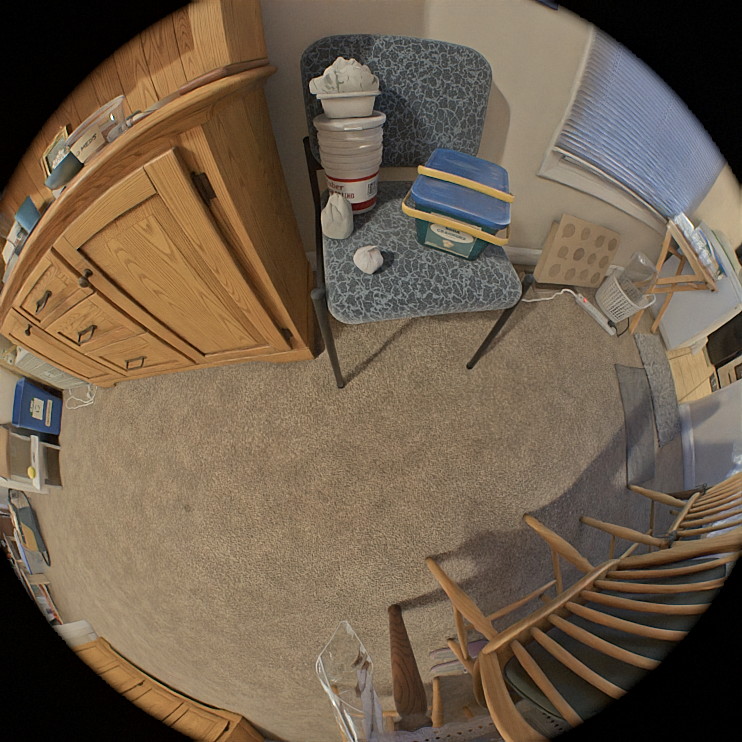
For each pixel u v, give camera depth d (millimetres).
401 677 242
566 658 98
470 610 369
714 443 411
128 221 215
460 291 432
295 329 672
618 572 214
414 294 427
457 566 642
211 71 100
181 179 198
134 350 563
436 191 349
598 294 973
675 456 693
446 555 658
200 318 507
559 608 232
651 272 977
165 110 94
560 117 329
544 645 159
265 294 507
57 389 745
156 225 247
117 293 334
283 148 484
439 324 921
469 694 365
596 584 230
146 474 705
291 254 651
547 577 592
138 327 464
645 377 849
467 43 183
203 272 382
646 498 645
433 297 428
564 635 167
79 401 782
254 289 474
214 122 172
